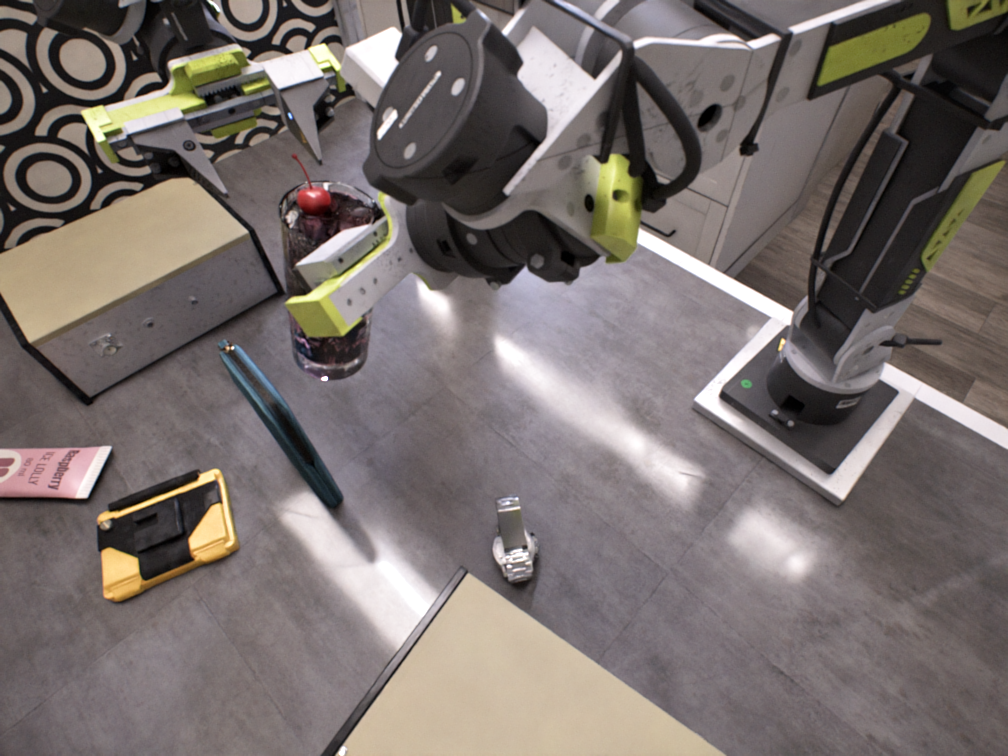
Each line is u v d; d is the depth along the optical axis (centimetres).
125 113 41.7
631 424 66.3
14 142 78.8
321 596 55.4
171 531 56.1
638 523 59.1
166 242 70.0
